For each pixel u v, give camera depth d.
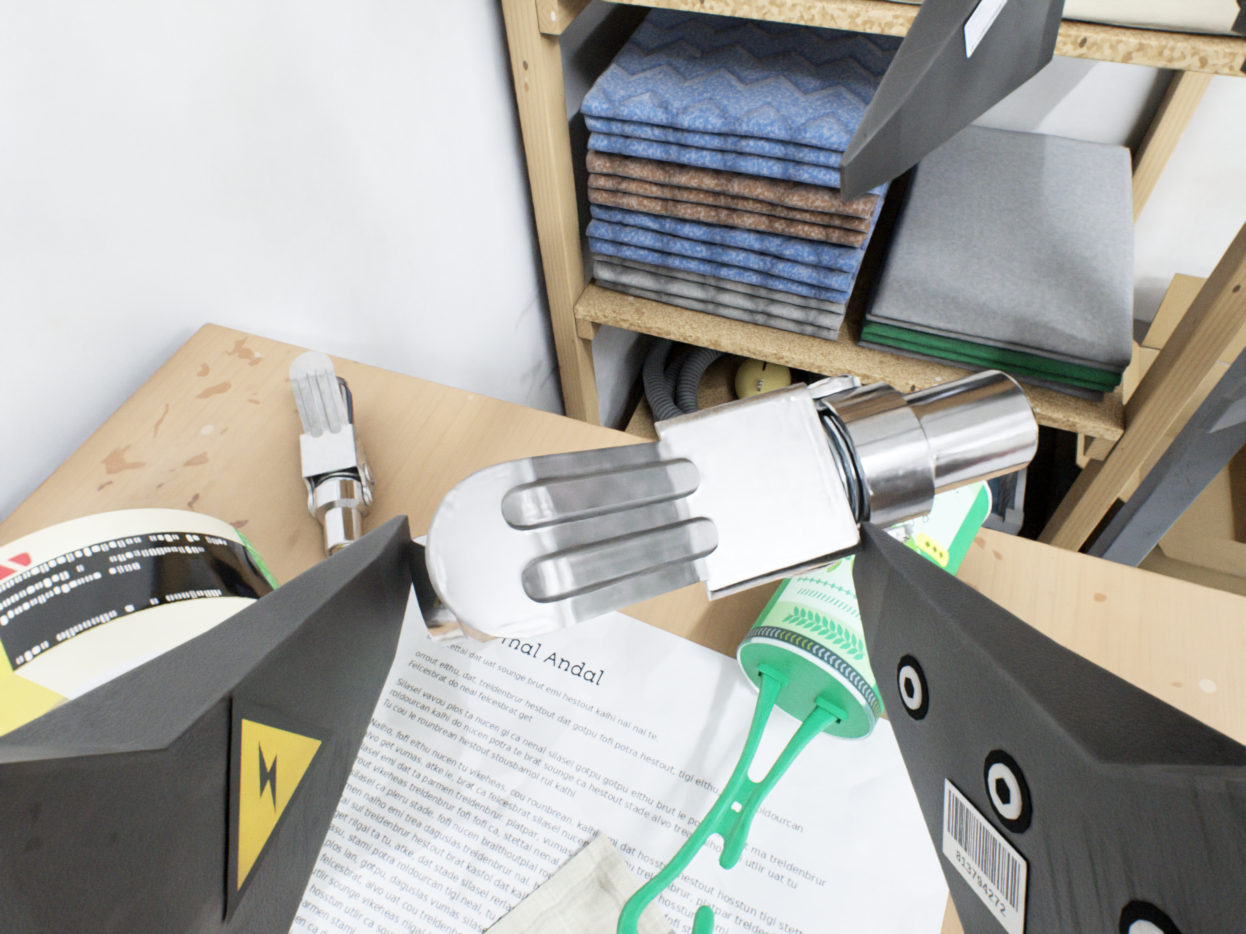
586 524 0.104
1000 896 0.087
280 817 0.091
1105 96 1.083
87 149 0.431
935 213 0.983
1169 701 0.333
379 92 0.640
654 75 0.827
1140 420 0.823
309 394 0.398
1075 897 0.075
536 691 0.346
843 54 0.832
